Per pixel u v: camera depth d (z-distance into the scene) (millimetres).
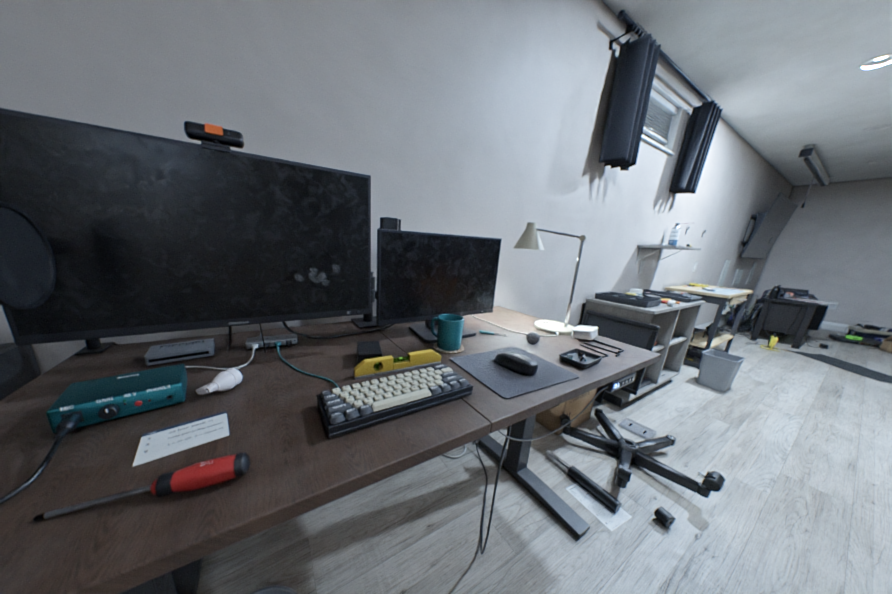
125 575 248
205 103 744
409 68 992
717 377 2156
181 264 518
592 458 1384
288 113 842
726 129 2583
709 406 1930
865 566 952
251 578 829
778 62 1752
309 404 509
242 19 741
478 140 1215
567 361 755
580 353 797
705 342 2624
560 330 1011
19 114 388
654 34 1582
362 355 663
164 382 479
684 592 851
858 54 1651
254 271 582
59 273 443
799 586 882
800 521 1105
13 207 335
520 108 1291
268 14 765
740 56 1718
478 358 752
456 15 1032
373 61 927
